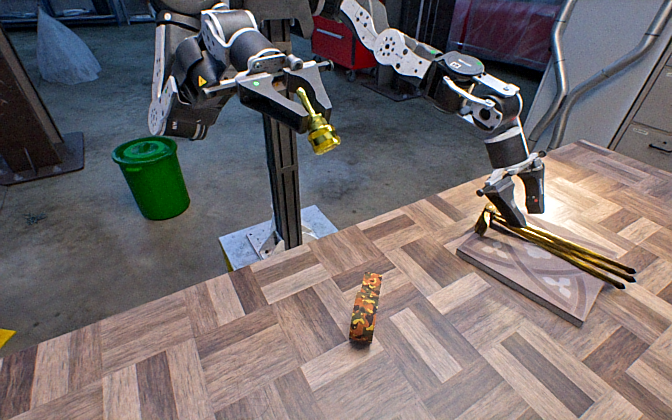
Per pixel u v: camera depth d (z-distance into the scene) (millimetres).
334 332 456
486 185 520
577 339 456
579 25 2080
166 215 1855
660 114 1889
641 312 493
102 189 2107
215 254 1673
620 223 662
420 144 2719
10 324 1336
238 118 3068
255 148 2599
